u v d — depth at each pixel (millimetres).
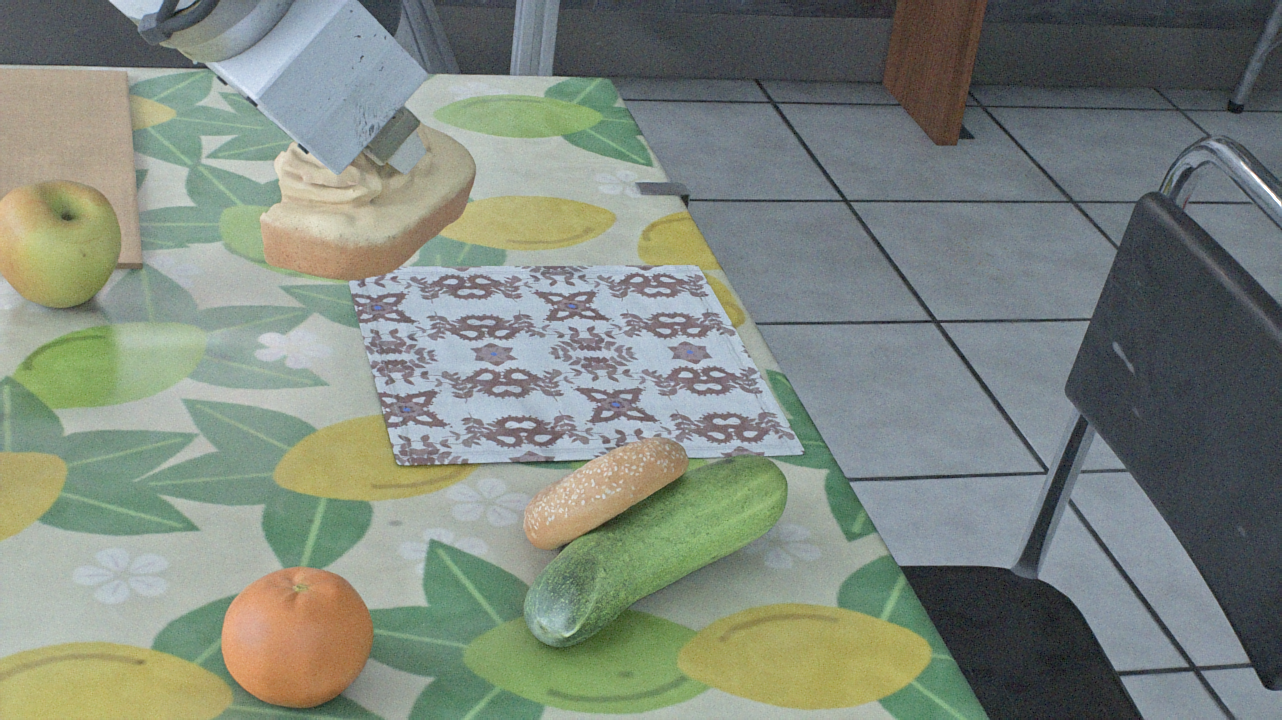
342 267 922
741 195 3230
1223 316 1294
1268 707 2219
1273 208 1283
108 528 971
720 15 3589
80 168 1298
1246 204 3447
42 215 1107
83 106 1382
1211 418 1295
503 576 976
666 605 972
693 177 3268
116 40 3350
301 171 921
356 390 1110
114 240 1130
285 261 929
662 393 1145
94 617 911
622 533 950
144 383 1090
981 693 1424
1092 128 3670
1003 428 2682
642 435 1100
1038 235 3233
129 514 984
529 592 924
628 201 1365
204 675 886
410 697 890
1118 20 3793
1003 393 2765
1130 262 1401
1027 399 2759
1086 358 1444
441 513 1016
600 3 3526
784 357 2780
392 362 1137
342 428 1074
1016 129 3620
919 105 3572
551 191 1364
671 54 3605
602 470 947
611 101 1515
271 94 847
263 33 859
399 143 901
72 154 1315
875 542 1041
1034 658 1469
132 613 917
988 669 1449
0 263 1121
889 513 2468
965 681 949
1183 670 2259
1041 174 3454
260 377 1109
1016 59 3779
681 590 984
